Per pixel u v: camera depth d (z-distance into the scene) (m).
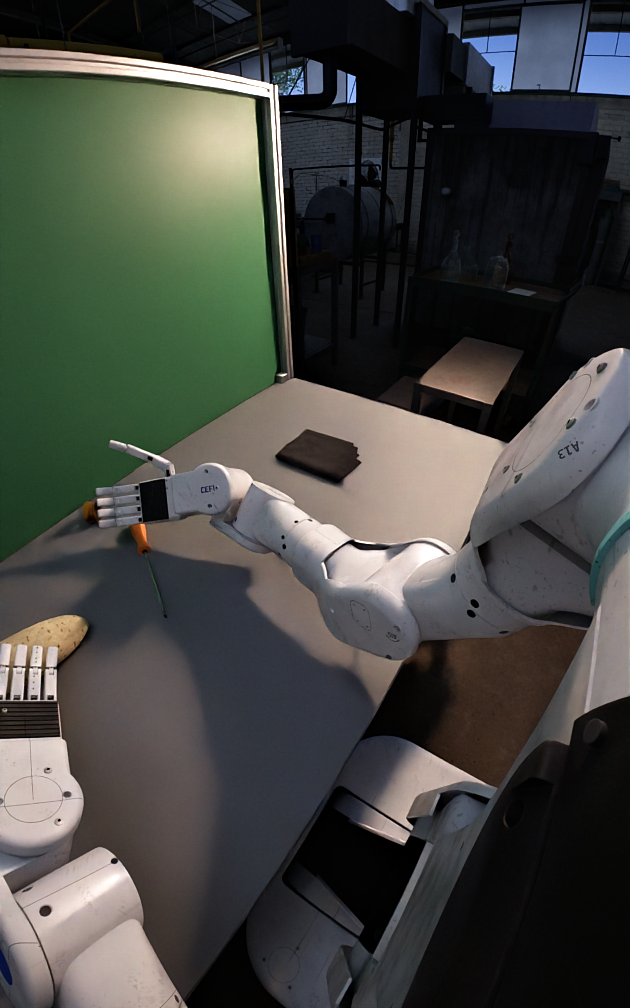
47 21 5.388
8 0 4.595
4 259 0.480
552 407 0.208
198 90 0.594
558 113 2.025
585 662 0.093
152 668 0.499
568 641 1.216
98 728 0.432
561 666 1.150
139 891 0.301
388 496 0.762
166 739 0.427
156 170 0.611
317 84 6.933
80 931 0.176
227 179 0.743
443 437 0.920
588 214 1.968
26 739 0.293
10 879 0.191
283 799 0.377
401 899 0.261
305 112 7.378
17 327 0.536
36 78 0.395
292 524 0.516
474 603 0.279
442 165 2.291
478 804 0.254
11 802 0.225
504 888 0.059
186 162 0.650
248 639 0.535
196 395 0.930
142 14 5.687
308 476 0.817
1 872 0.187
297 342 2.568
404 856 0.325
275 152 0.778
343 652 0.516
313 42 1.598
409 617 0.336
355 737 0.429
